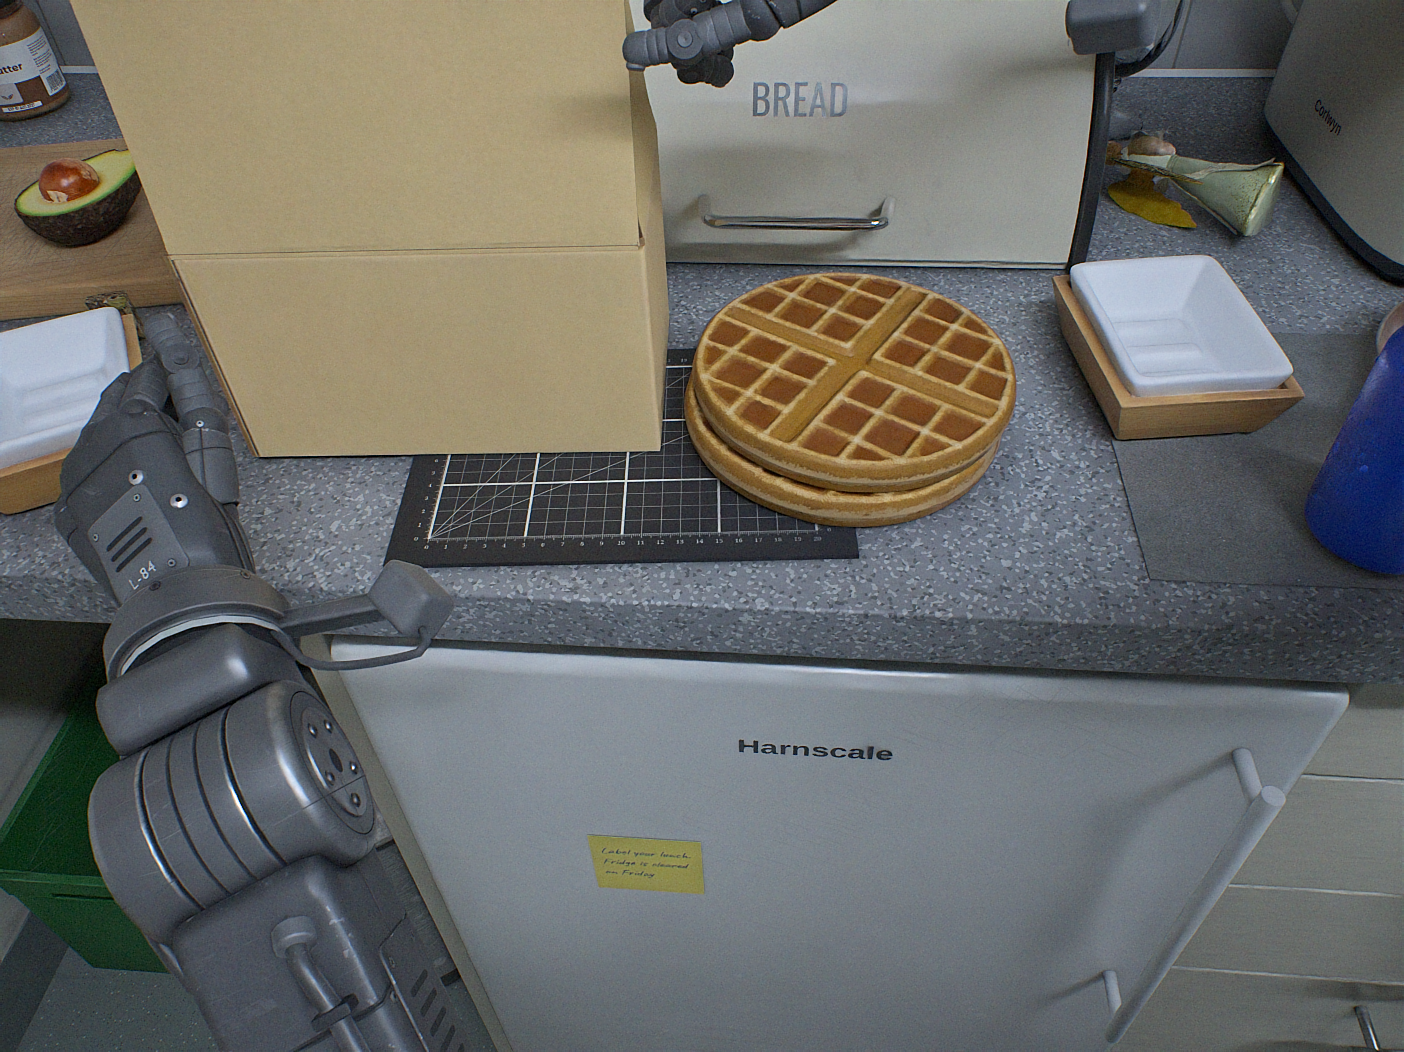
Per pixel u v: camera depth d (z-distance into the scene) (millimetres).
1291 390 559
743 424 543
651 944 829
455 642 589
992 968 807
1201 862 669
